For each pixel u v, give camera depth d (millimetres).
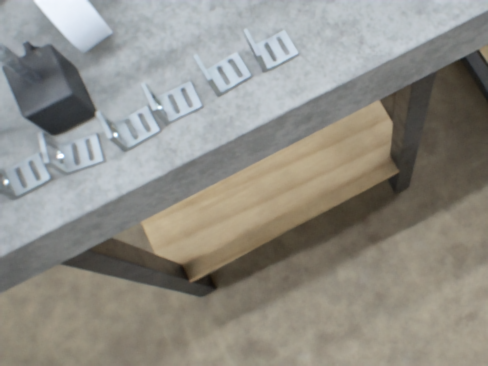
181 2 634
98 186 585
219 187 1270
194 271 1227
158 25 628
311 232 1461
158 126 595
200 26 627
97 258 832
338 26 625
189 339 1402
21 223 577
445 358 1385
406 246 1450
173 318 1415
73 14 556
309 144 1291
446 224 1462
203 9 632
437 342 1394
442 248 1448
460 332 1399
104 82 612
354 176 1272
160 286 1141
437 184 1487
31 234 574
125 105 606
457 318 1406
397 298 1420
